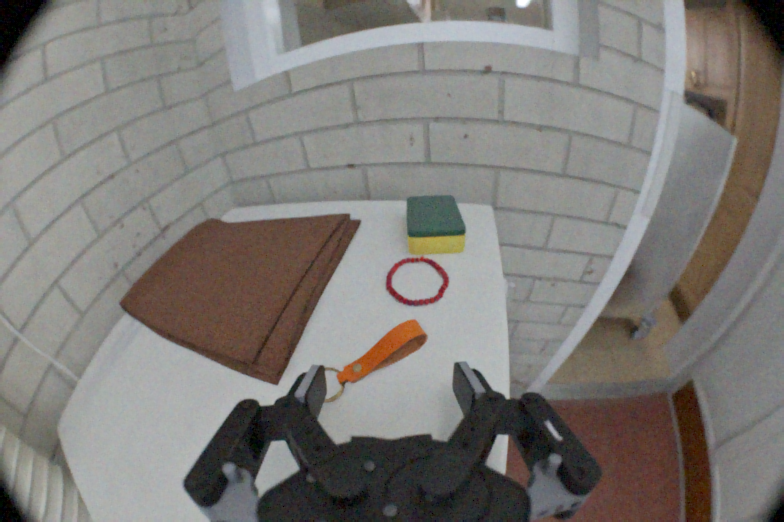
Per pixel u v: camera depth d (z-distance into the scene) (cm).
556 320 54.4
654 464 47.1
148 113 23.9
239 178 47.3
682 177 41.6
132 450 10.7
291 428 7.5
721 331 42.4
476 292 23.3
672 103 16.4
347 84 31.0
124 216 25.3
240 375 18.2
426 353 19.0
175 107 29.0
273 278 24.3
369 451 7.4
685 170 39.7
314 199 47.5
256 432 8.8
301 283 24.0
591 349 98.5
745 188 33.5
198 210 41.9
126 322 23.7
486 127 31.5
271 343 18.8
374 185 42.8
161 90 24.3
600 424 70.9
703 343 55.0
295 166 43.0
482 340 19.2
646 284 72.2
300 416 8.9
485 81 26.8
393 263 27.7
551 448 6.5
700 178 37.9
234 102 34.7
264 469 12.3
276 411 9.2
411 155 37.5
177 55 23.5
